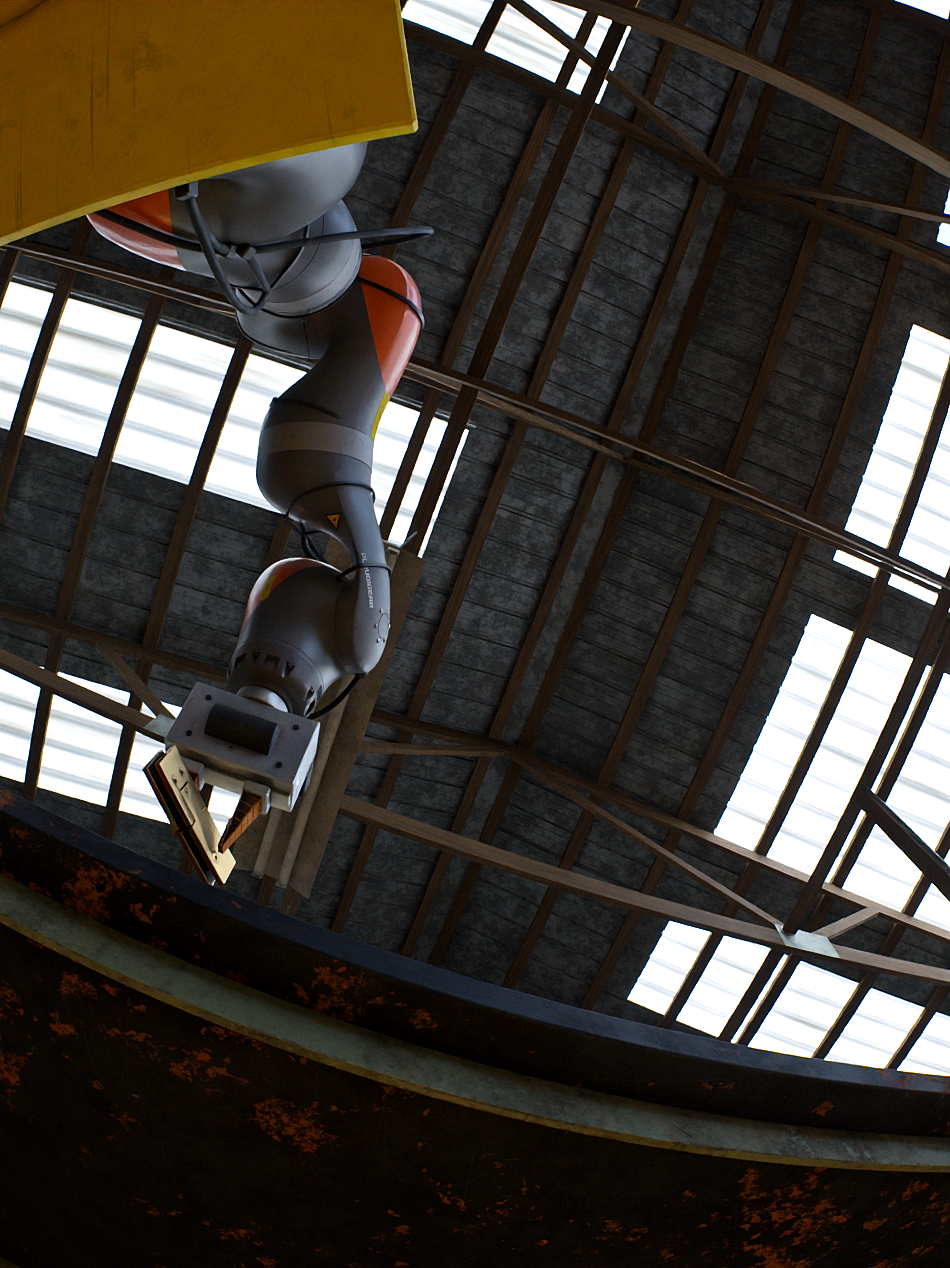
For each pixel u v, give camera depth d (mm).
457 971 6782
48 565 5156
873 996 5757
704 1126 498
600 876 6368
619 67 5295
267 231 604
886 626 5654
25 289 4616
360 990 496
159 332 4983
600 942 6390
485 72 5063
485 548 6039
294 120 261
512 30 5012
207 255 519
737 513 5920
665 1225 540
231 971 495
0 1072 520
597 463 6069
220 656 5687
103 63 254
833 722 5795
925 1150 508
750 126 5630
